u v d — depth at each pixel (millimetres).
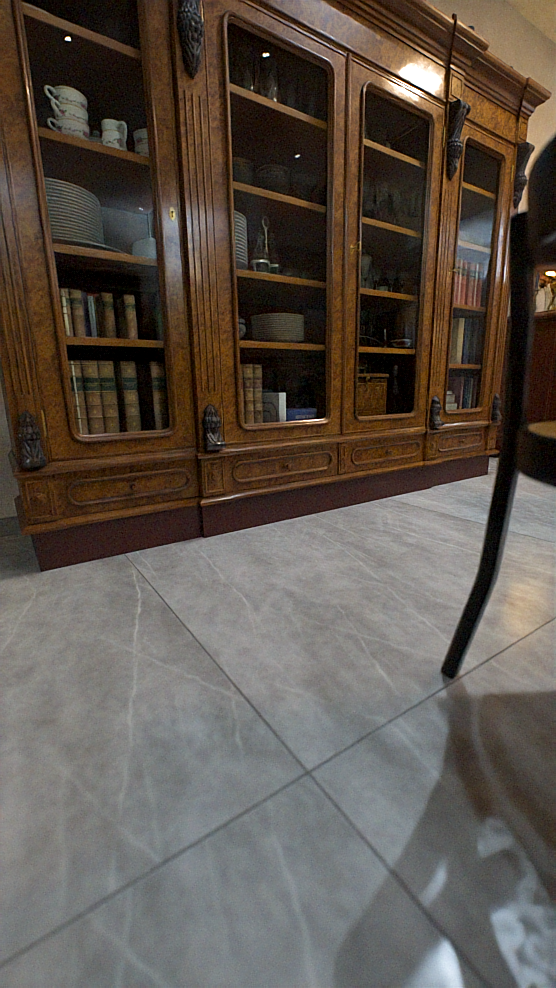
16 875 466
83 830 513
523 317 605
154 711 701
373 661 818
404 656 831
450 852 481
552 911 425
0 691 755
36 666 822
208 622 966
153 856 483
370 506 1876
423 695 725
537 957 392
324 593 1091
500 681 756
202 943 406
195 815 528
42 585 1168
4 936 414
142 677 785
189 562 1304
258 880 457
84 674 796
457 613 984
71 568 1277
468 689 738
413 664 807
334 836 500
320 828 510
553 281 2975
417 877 457
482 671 783
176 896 444
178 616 994
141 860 479
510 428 643
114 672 800
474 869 464
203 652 856
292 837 500
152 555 1365
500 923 417
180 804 543
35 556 1376
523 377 621
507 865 467
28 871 470
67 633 933
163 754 618
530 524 1595
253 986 376
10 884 458
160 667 812
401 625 939
